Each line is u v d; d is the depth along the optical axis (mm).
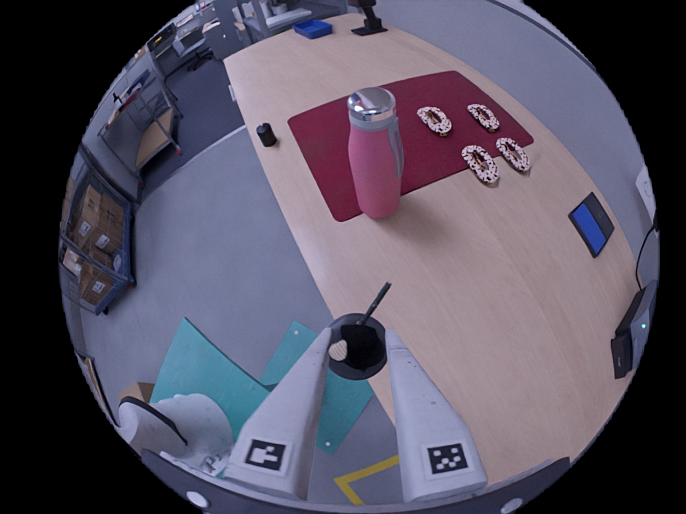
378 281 416
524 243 411
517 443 288
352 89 600
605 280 360
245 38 1729
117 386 1192
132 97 1148
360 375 163
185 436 267
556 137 499
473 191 457
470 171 474
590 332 332
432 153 492
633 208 318
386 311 398
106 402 1101
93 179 1147
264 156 540
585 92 303
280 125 574
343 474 990
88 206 1059
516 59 446
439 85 578
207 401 393
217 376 425
